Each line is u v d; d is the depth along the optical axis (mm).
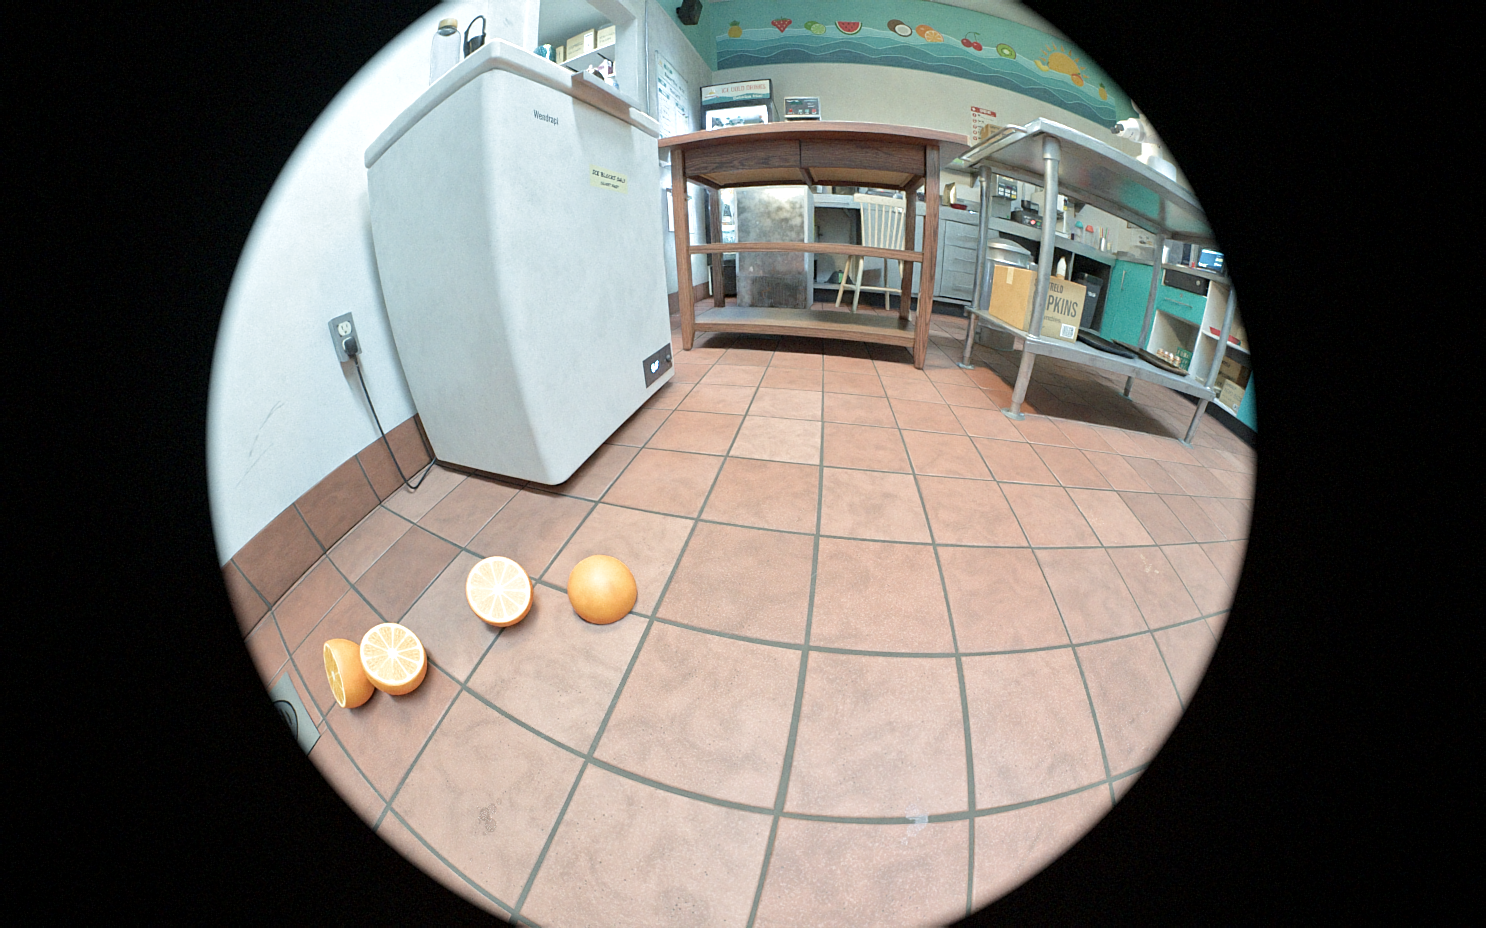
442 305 483
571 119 448
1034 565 437
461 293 462
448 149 327
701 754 278
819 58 2006
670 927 113
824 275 3169
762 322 1424
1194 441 690
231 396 221
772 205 1918
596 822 202
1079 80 1171
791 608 443
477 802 187
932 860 145
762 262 2133
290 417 369
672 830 204
